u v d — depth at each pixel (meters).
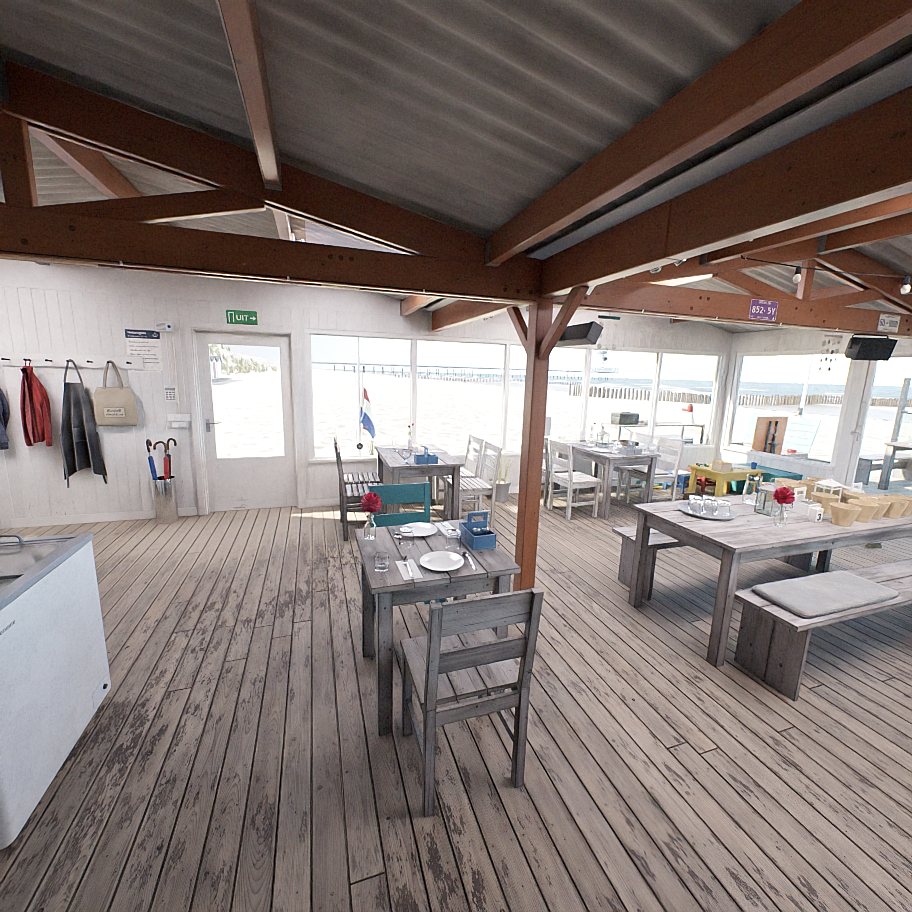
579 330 2.666
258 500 4.976
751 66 1.008
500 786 1.723
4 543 1.865
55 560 1.713
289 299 4.642
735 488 6.313
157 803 1.616
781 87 0.948
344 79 1.521
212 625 2.734
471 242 2.516
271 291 4.572
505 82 1.351
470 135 1.685
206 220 3.530
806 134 1.252
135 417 4.327
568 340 2.750
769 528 2.623
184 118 2.017
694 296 3.105
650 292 2.978
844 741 1.988
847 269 3.564
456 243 2.489
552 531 4.556
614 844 1.521
